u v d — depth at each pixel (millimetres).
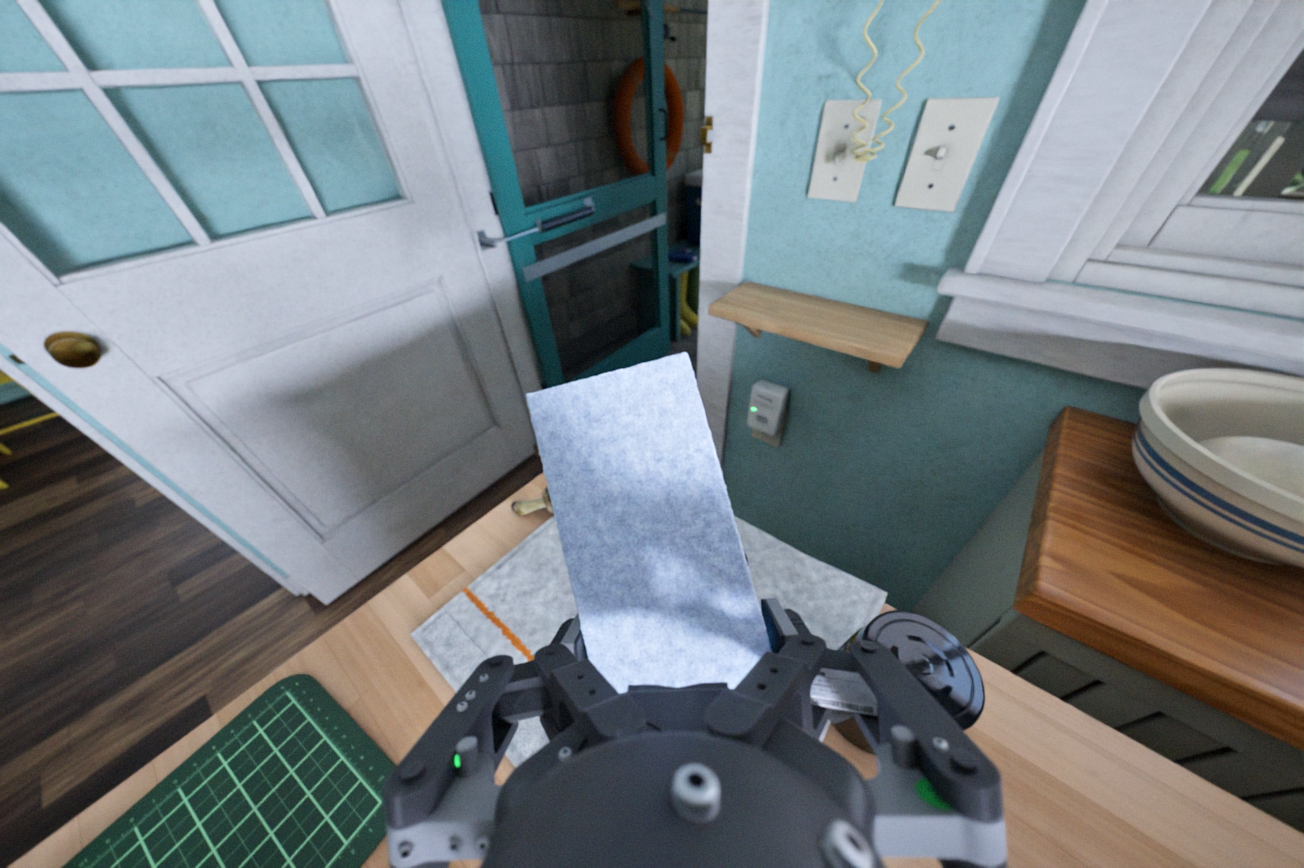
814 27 512
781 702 110
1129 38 371
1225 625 338
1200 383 429
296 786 310
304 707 350
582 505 170
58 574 1530
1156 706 376
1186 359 458
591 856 53
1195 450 345
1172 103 386
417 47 1036
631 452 171
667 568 166
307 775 315
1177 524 411
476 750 108
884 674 124
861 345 564
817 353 750
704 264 777
